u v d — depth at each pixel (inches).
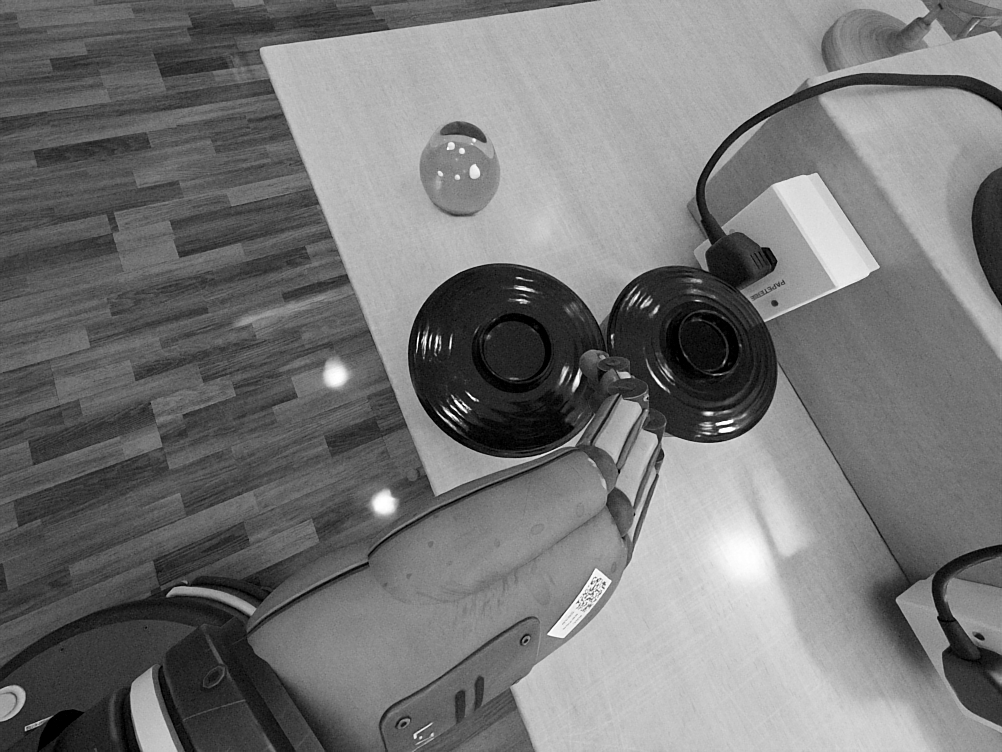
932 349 9.90
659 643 10.88
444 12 57.81
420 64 14.64
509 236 13.41
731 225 11.73
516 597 3.51
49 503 34.92
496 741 36.03
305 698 2.74
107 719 2.49
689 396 9.43
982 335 9.02
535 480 3.72
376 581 3.13
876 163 9.79
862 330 11.15
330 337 42.83
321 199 12.59
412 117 13.98
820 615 11.87
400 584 3.10
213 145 46.24
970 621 9.86
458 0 58.90
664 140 15.78
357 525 38.58
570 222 13.99
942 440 10.41
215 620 26.59
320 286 44.10
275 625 2.92
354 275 12.10
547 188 14.20
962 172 10.26
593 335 9.56
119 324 39.58
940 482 10.80
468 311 9.02
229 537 36.52
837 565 12.38
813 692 11.26
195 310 41.16
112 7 48.59
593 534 4.01
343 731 2.85
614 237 14.15
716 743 10.49
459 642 3.21
